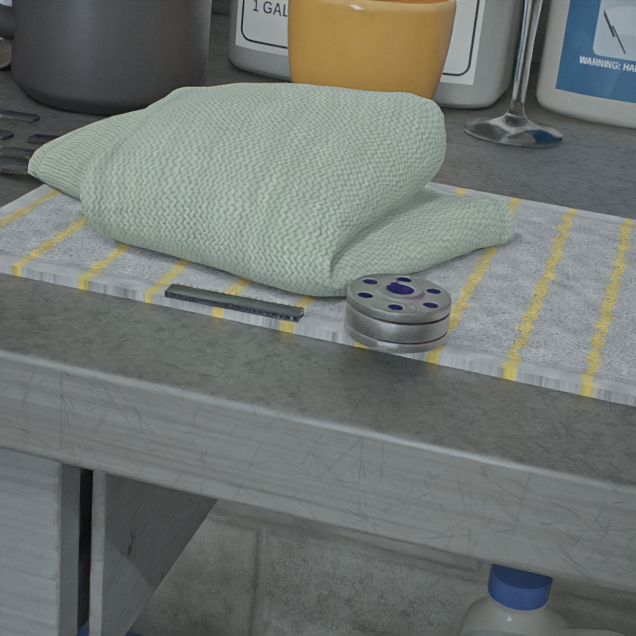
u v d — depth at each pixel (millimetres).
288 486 426
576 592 1122
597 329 491
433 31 669
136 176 495
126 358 440
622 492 395
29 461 495
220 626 1240
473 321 486
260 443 423
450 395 437
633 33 762
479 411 429
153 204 493
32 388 439
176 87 707
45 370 435
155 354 444
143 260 510
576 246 574
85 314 469
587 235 589
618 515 398
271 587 1206
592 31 769
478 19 763
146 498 575
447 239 526
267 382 433
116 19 674
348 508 423
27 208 551
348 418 416
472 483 407
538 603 948
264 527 1187
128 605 580
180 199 488
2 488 504
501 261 547
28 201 559
